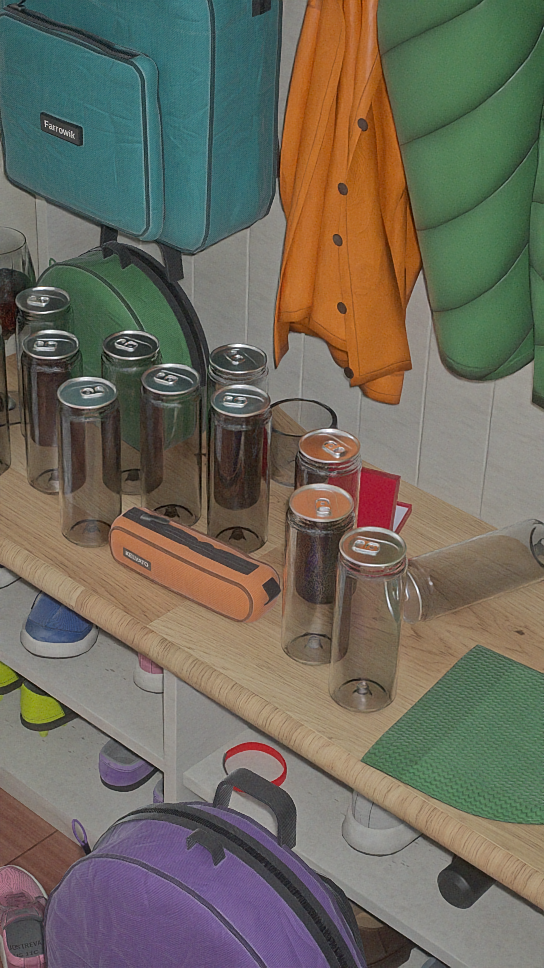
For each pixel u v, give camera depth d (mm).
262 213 2007
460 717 1755
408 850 1915
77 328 2121
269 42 1888
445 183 1642
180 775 2000
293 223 1851
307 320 1962
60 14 1920
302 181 1825
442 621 1892
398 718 1766
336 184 1810
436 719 1752
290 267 1883
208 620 1882
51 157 1963
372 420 2101
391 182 1822
